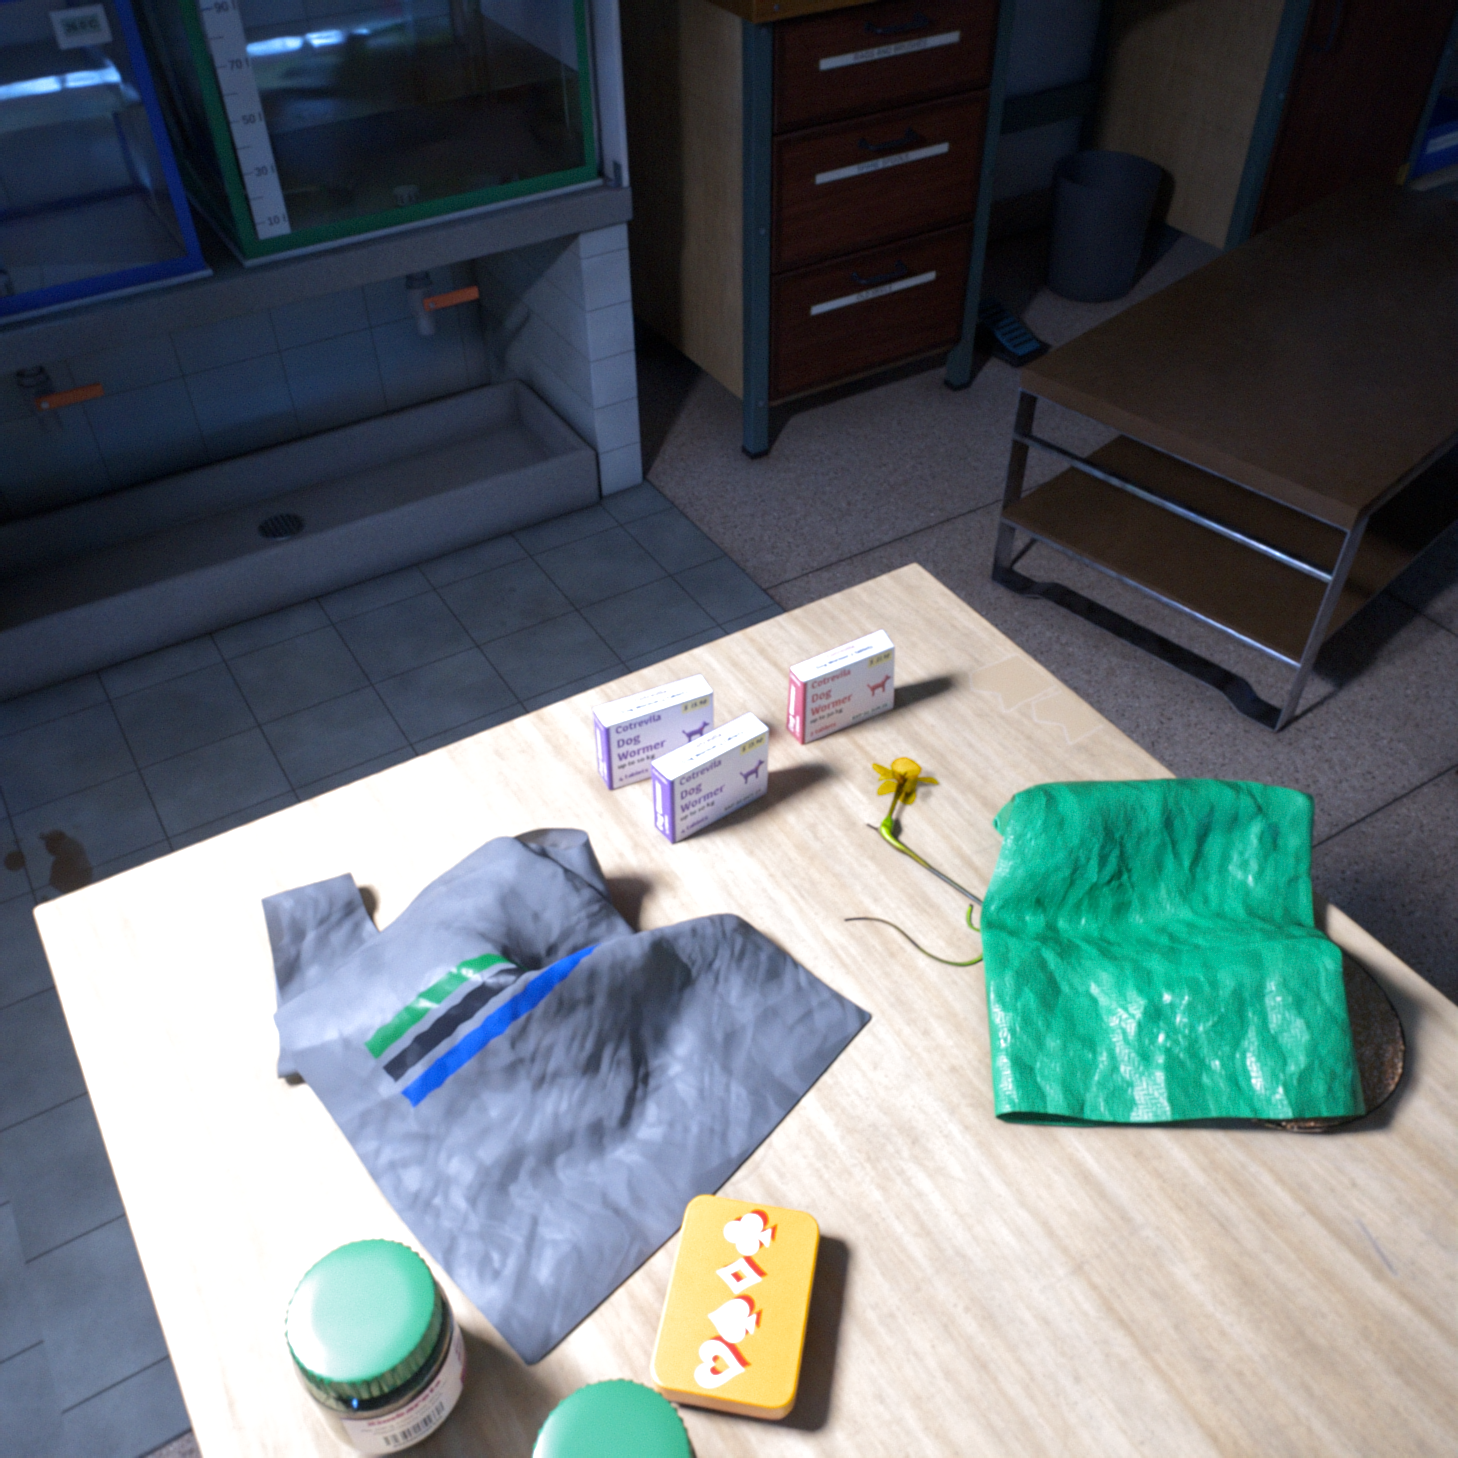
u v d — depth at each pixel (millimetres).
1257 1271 693
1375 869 2032
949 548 2638
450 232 2240
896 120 2550
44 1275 1579
